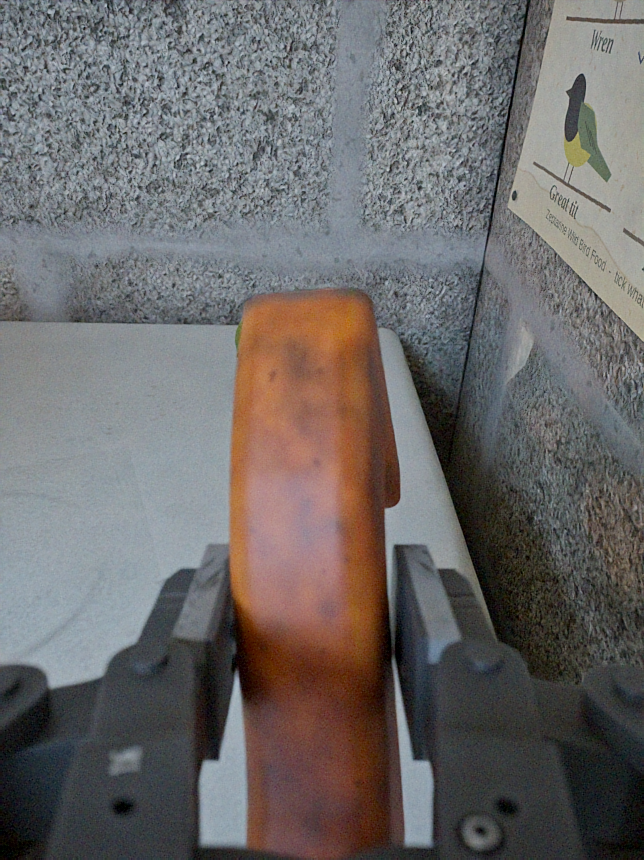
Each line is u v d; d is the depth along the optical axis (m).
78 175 0.504
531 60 0.450
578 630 0.374
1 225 0.522
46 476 0.357
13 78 0.467
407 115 0.491
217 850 0.065
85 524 0.326
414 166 0.511
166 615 0.113
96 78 0.469
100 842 0.058
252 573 0.110
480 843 0.057
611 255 0.329
